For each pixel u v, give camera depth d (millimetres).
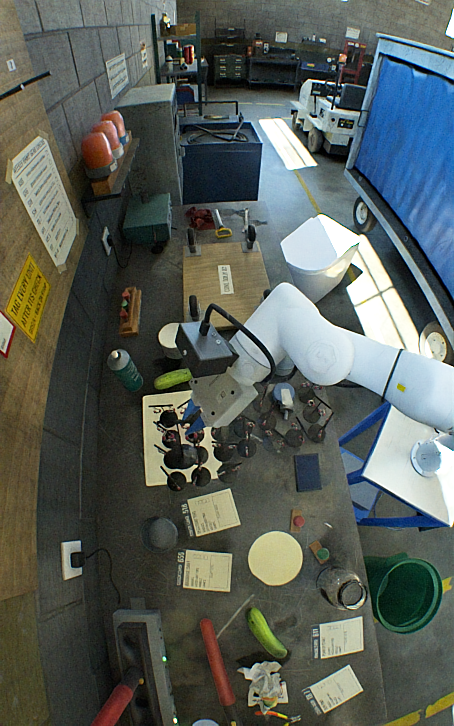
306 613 613
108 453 805
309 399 917
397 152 1834
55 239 605
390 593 1233
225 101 2423
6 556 320
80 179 770
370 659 536
